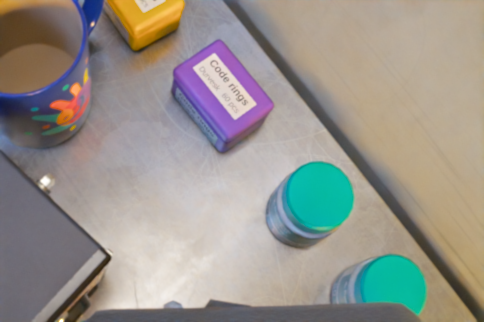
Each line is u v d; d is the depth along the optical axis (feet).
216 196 1.618
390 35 1.416
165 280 1.545
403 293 1.414
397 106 1.554
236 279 1.572
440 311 1.628
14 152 1.568
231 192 1.626
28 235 1.137
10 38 1.558
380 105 1.612
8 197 1.144
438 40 1.296
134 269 1.540
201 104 1.539
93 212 1.560
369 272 1.415
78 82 1.383
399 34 1.388
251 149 1.664
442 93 1.385
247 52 1.733
